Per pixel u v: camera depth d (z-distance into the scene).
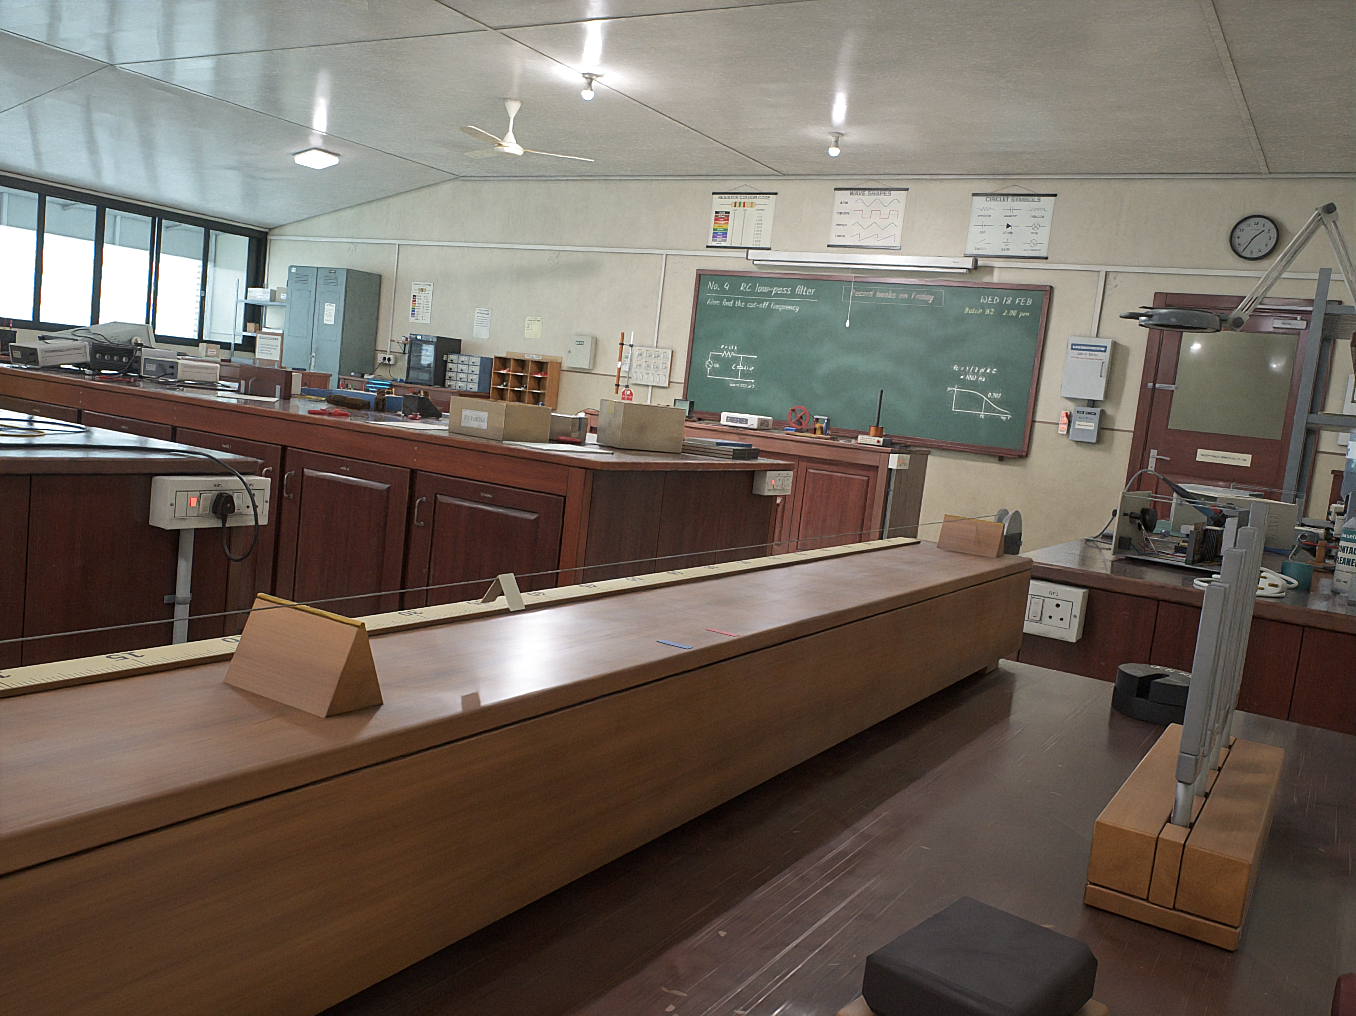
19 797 0.299
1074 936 0.524
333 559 3.787
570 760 0.479
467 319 11.380
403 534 3.616
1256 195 7.646
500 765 0.438
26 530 1.832
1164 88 6.030
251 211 12.165
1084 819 0.686
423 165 10.912
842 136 7.839
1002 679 1.041
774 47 6.076
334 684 0.394
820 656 0.694
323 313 11.773
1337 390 7.432
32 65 8.137
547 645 0.532
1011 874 0.589
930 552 1.074
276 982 0.357
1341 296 7.404
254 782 0.338
